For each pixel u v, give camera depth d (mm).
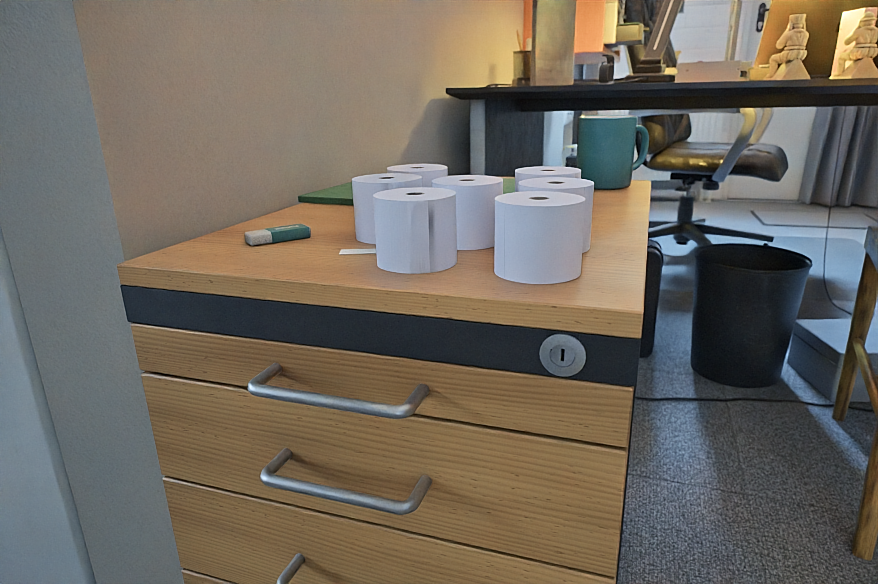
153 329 516
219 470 546
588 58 2453
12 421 696
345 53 900
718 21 3666
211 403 522
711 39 3707
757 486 1141
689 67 1252
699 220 2851
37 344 589
